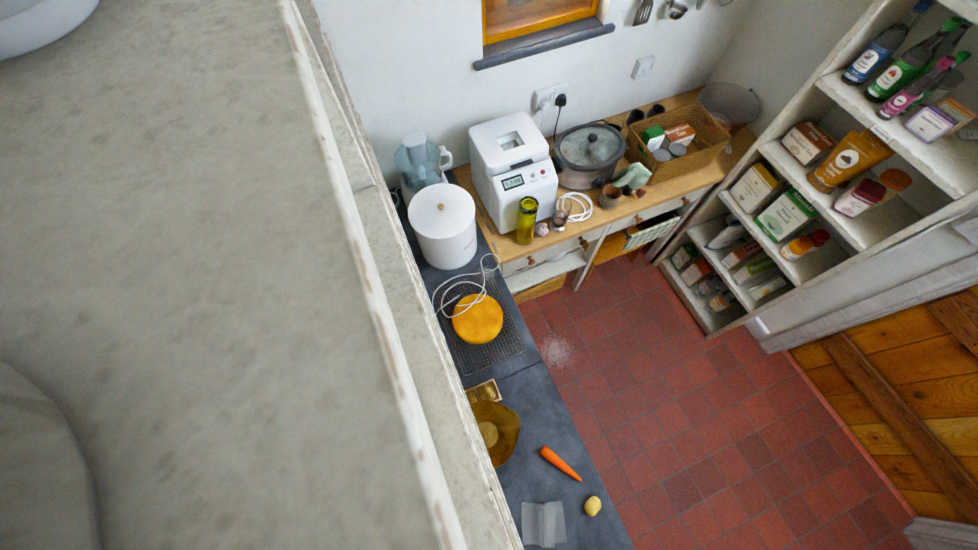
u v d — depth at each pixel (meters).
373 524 0.081
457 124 1.540
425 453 0.089
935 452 1.678
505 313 1.431
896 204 1.379
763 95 1.726
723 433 2.052
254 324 0.100
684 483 1.948
